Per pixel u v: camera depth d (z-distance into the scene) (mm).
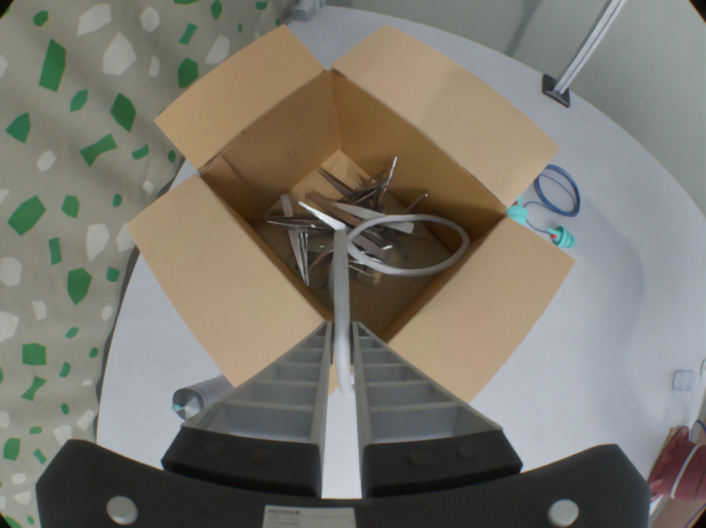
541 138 199
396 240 345
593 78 534
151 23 221
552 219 380
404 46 228
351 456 333
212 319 188
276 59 229
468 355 182
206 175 241
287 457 51
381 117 254
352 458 332
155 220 205
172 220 207
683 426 270
